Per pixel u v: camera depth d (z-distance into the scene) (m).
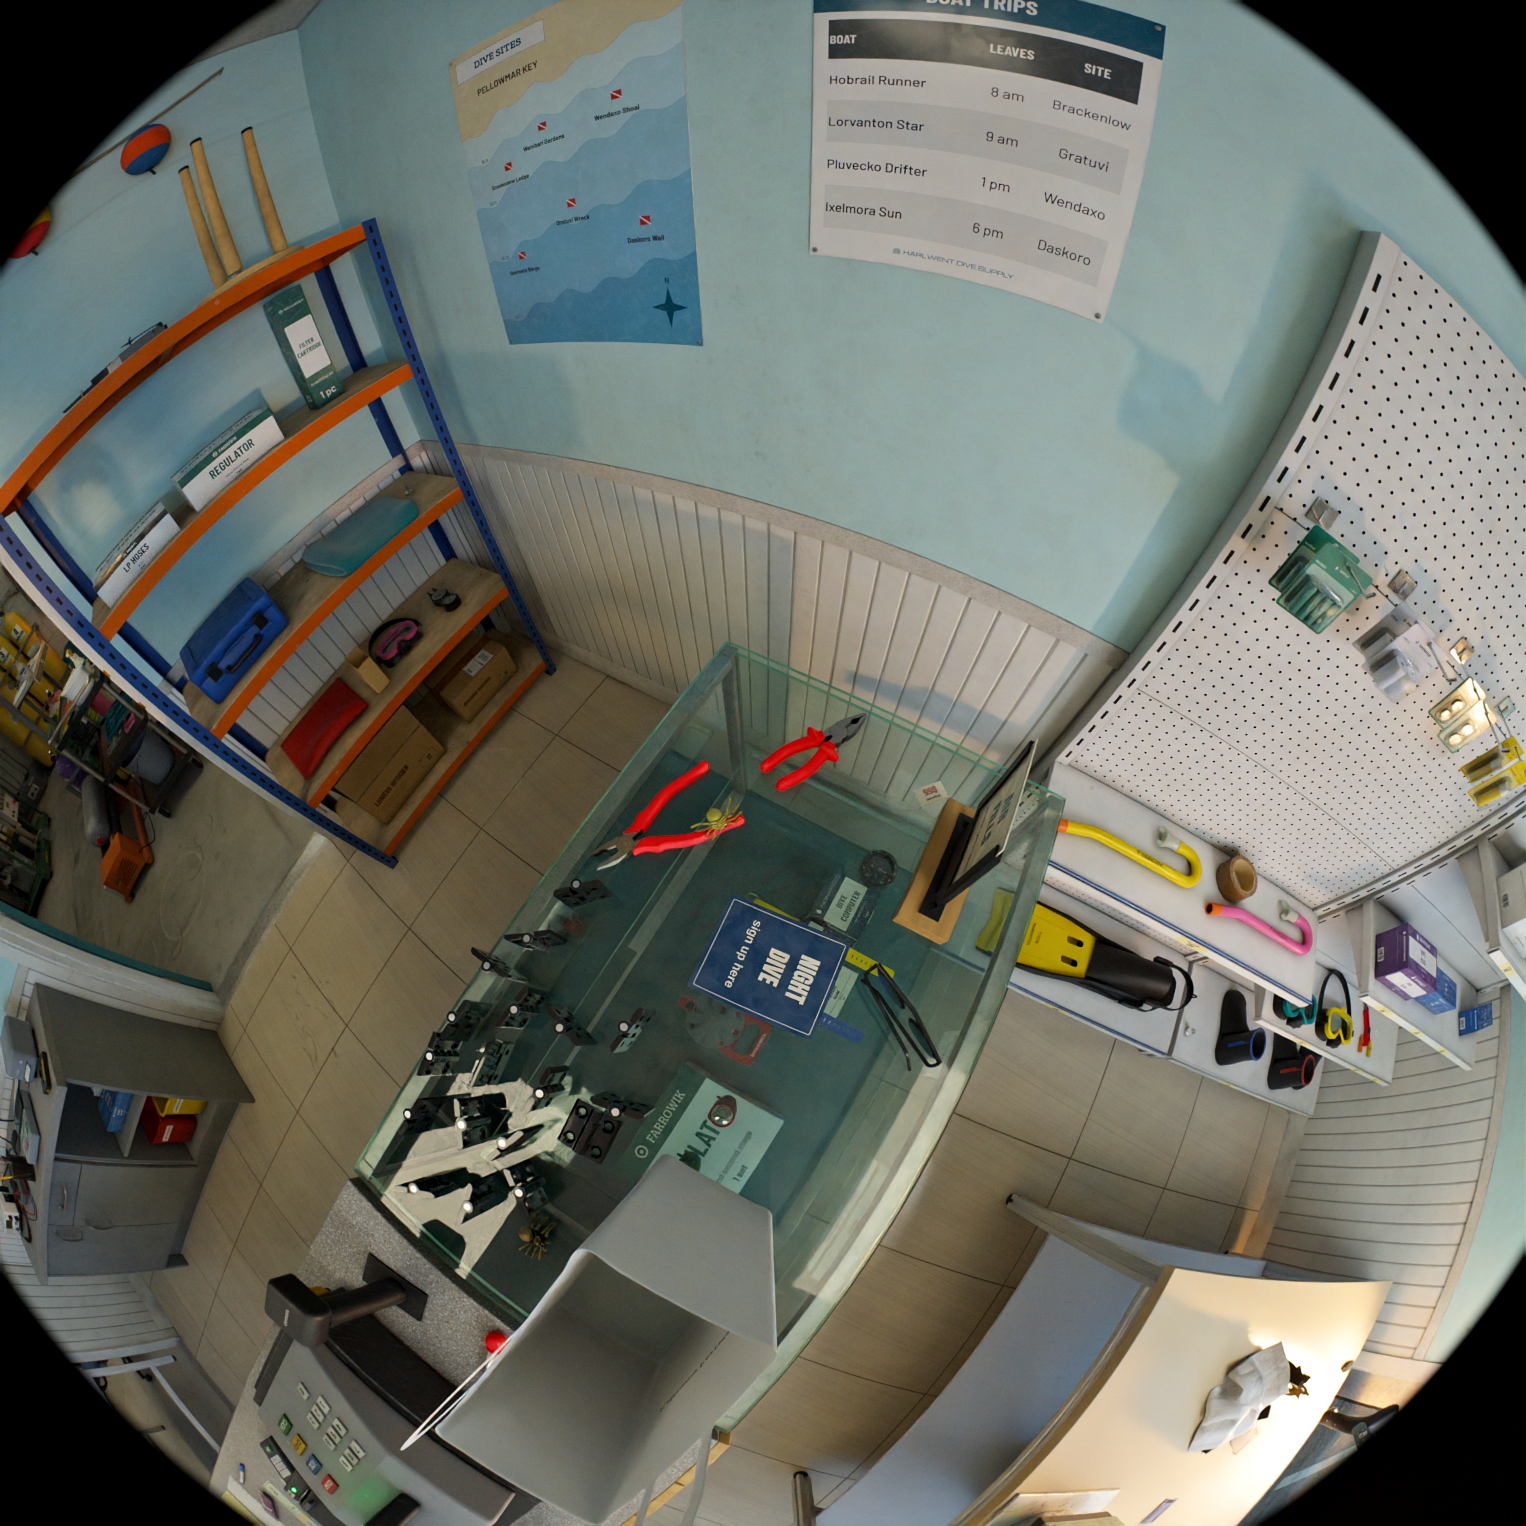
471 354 0.916
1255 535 0.443
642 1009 0.507
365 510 1.197
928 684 1.141
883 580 0.973
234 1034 1.231
